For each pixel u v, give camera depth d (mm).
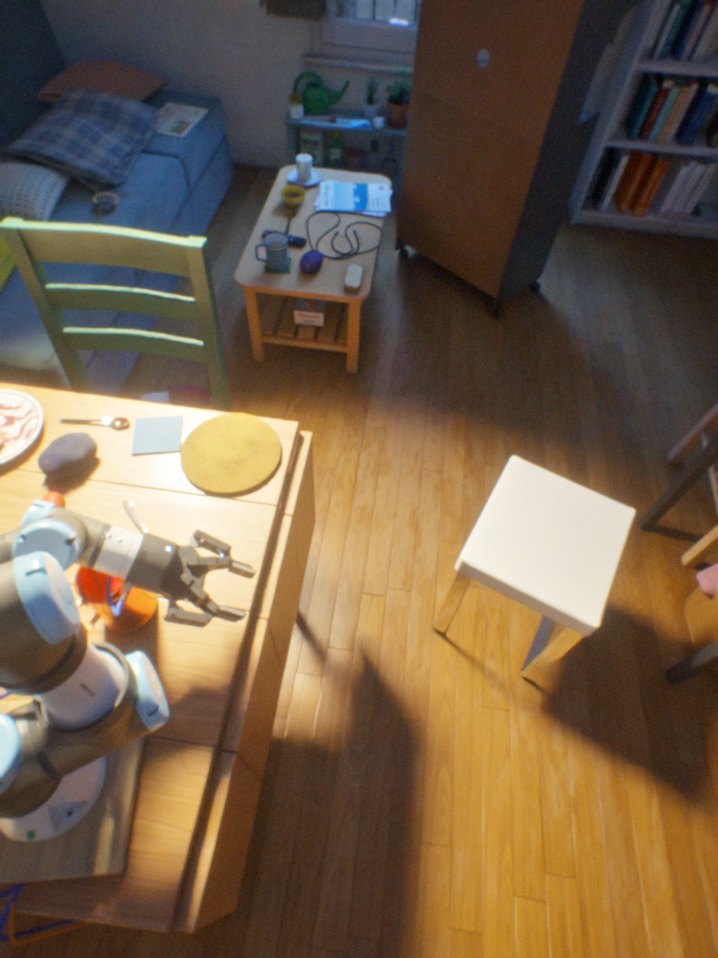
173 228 2316
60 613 418
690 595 1745
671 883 1319
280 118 2945
